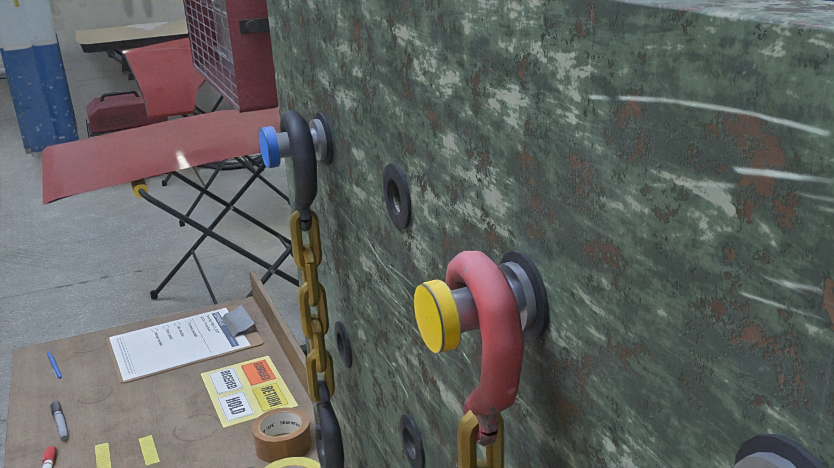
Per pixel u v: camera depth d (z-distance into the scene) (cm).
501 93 45.6
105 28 642.3
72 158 340.9
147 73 482.5
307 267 84.5
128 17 690.2
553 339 45.5
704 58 30.4
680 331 34.8
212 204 543.1
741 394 32.0
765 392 30.8
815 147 26.5
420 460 71.8
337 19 70.6
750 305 30.6
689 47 31.0
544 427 48.7
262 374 171.8
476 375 57.0
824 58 25.5
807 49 26.0
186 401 164.1
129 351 183.1
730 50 29.1
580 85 38.2
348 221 79.8
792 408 29.7
